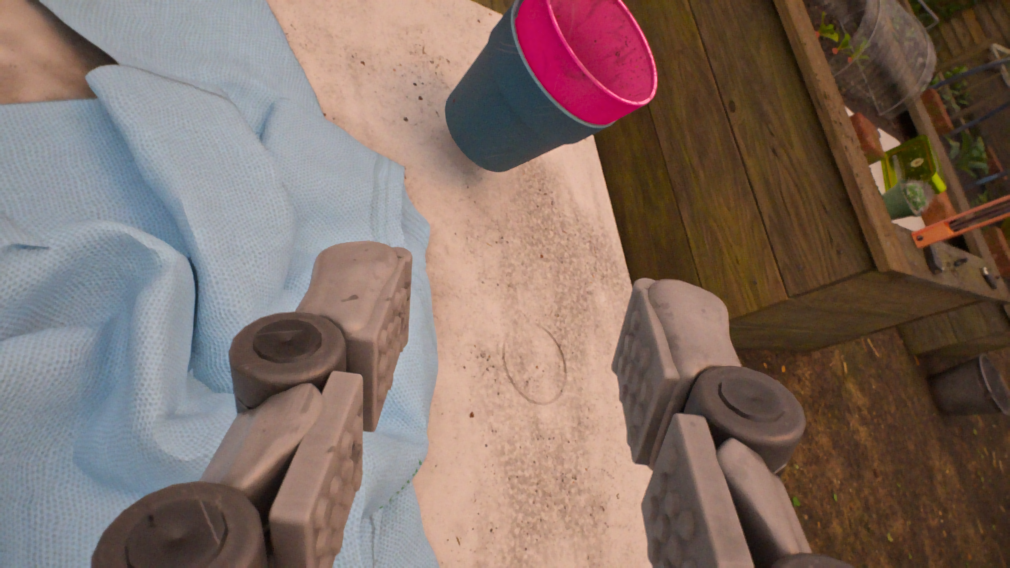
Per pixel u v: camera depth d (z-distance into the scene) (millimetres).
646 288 95
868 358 2784
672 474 72
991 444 3491
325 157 323
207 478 65
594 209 495
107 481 225
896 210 1608
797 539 65
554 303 425
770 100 1568
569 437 390
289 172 303
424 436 272
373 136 375
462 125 371
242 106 321
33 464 214
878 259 1339
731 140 1634
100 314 231
